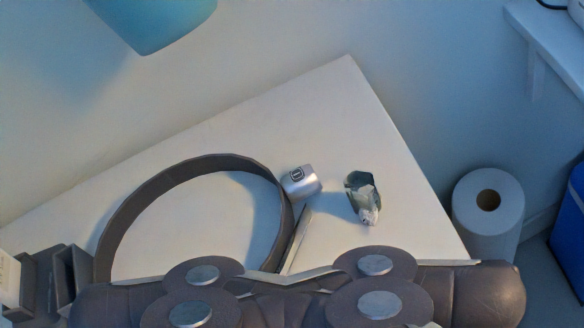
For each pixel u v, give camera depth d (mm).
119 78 468
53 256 408
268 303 76
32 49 406
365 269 83
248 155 467
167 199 469
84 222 490
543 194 986
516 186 730
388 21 512
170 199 467
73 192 525
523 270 1091
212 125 508
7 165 498
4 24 372
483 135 732
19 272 420
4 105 439
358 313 70
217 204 444
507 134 752
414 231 365
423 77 594
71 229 491
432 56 571
